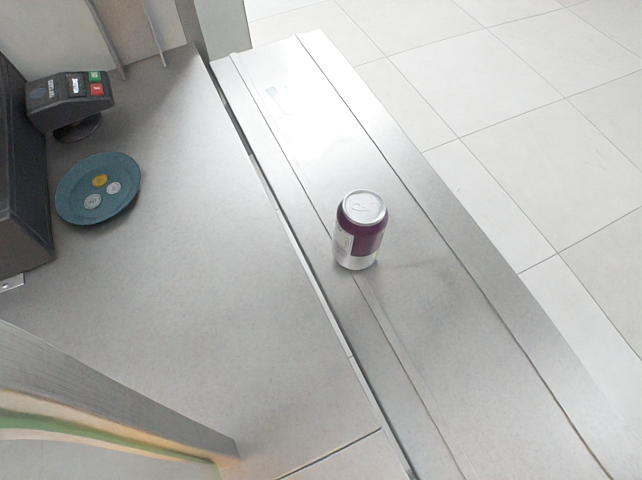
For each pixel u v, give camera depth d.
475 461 0.464
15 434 0.149
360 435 0.434
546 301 1.458
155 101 0.717
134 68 0.771
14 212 0.481
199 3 1.455
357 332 0.550
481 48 2.232
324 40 0.889
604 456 0.458
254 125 0.757
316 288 1.505
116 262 0.550
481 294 0.574
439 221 0.635
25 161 0.564
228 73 0.837
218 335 0.495
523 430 0.479
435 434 0.482
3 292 0.528
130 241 0.567
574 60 2.187
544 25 2.367
